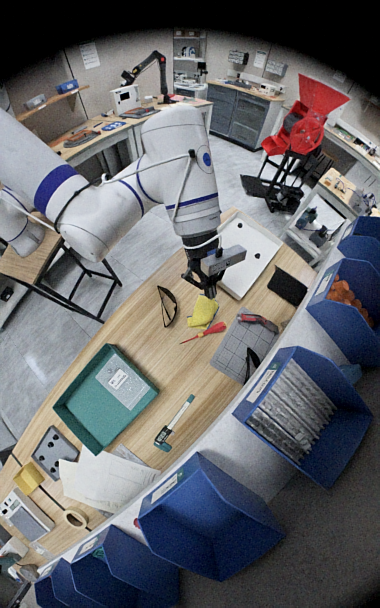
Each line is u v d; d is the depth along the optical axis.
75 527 0.413
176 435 0.482
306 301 0.257
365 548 0.062
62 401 0.467
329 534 0.106
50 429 0.475
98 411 0.485
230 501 0.149
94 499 0.422
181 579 0.176
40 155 0.118
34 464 0.461
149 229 1.516
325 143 1.106
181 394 0.495
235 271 0.533
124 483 0.458
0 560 0.264
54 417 0.483
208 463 0.216
